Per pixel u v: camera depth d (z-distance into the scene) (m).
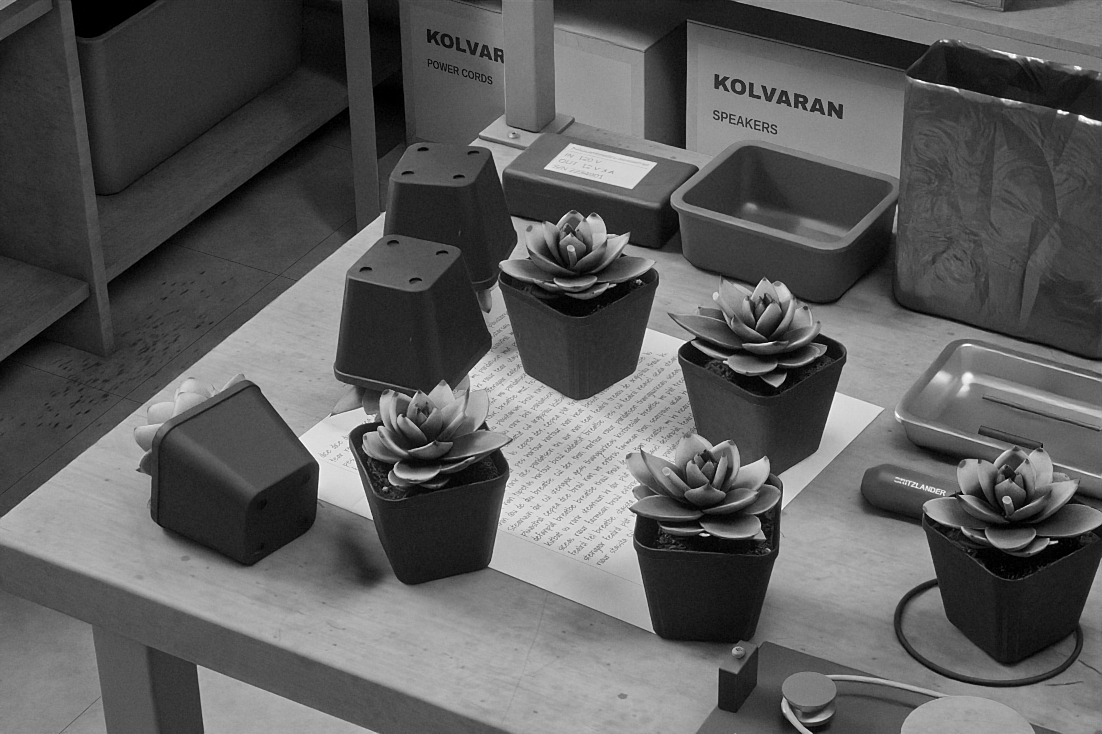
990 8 2.748
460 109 3.245
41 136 3.038
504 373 1.543
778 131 3.030
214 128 3.425
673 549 1.314
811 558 1.394
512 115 1.779
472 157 1.556
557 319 1.482
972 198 1.532
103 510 1.441
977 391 1.514
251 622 1.359
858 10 2.797
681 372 1.541
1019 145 1.498
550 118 1.785
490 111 3.220
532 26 1.735
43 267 3.144
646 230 1.649
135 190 3.295
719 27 3.003
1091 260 1.509
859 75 2.940
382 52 3.594
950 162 1.527
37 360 3.166
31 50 2.979
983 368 1.521
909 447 1.475
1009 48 2.728
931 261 1.566
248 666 1.365
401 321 1.444
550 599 1.370
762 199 1.687
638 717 1.292
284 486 1.382
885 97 2.936
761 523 1.331
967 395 1.511
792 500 1.436
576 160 1.686
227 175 3.322
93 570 1.398
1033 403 1.503
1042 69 1.531
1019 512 1.282
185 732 1.525
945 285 1.569
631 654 1.332
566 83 3.134
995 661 1.322
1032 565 1.293
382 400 1.375
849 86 2.953
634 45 3.058
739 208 1.685
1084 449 1.465
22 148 3.064
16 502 2.930
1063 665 1.314
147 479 1.464
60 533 1.425
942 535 1.300
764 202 1.686
